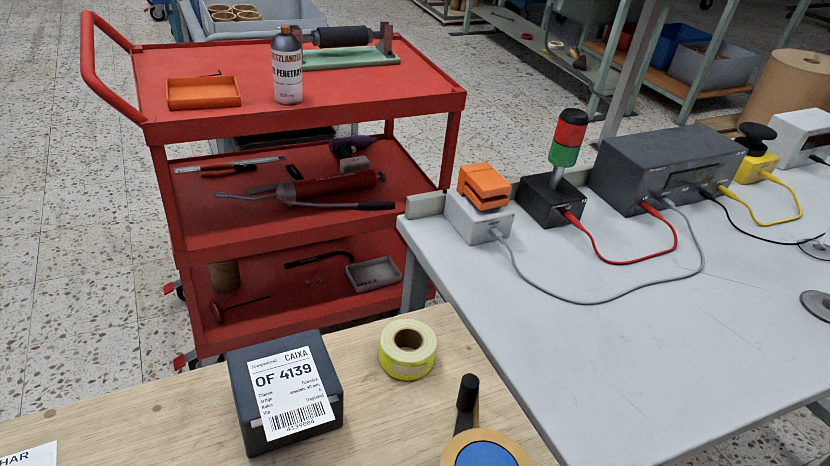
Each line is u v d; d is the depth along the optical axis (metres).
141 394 0.714
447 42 4.286
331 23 4.391
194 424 0.687
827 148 1.388
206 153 2.674
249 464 0.652
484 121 3.236
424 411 0.730
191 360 1.609
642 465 0.698
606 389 0.786
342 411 0.678
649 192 1.116
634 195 1.103
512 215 1.013
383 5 4.913
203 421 0.691
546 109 3.450
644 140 1.162
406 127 3.086
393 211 1.551
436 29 4.515
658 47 3.653
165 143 1.146
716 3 6.026
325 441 0.683
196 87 1.278
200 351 1.536
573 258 1.018
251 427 0.621
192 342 1.763
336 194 1.593
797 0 6.433
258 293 1.723
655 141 1.162
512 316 0.884
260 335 1.596
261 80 1.350
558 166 1.041
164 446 0.661
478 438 0.645
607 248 1.051
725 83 3.476
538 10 5.233
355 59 1.474
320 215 1.505
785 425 1.721
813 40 5.171
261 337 1.602
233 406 0.711
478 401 0.689
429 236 1.031
